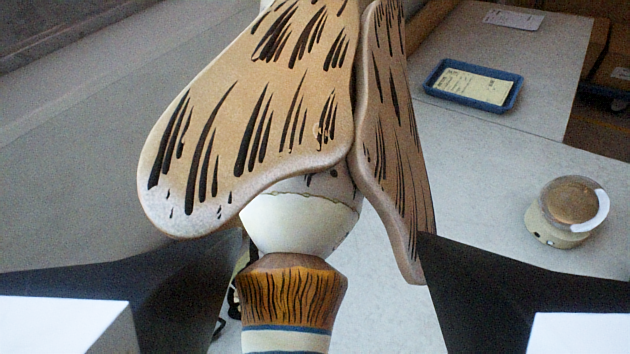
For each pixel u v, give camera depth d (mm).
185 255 75
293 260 92
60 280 57
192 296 71
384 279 452
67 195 292
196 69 356
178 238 71
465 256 76
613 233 466
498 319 55
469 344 67
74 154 284
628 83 1704
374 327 410
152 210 70
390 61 124
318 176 95
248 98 87
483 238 480
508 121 647
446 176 566
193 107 80
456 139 625
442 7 924
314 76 98
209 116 81
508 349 52
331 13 109
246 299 91
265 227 97
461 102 689
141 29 336
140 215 368
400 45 134
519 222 493
